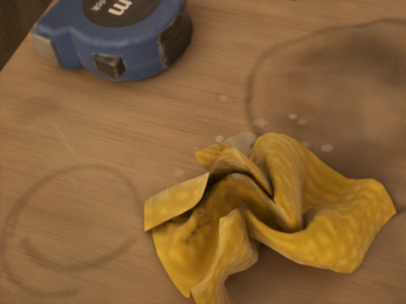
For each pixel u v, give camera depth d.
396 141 0.433
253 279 0.392
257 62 0.480
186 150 0.445
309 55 0.479
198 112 0.461
